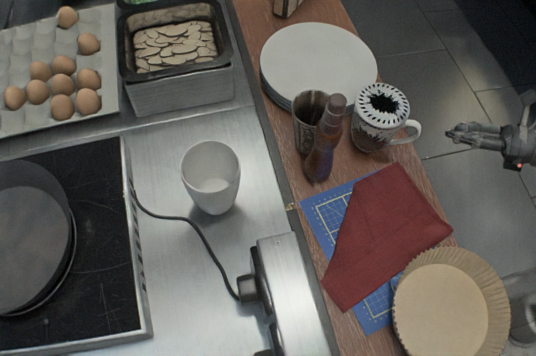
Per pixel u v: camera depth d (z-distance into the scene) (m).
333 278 0.626
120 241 0.531
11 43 0.747
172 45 0.694
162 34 0.707
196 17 0.743
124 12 0.743
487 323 0.600
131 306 0.491
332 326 0.597
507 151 0.581
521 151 0.571
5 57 0.758
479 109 1.898
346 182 0.713
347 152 0.742
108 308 0.488
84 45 0.718
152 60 0.676
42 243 0.519
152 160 0.662
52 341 0.463
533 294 0.751
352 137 0.725
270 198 0.638
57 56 0.688
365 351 0.580
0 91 0.716
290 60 0.789
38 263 0.505
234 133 0.692
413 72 1.987
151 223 0.610
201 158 0.593
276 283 0.472
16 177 0.546
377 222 0.675
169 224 0.611
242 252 0.596
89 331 0.473
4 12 0.835
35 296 0.443
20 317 0.473
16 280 0.492
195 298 0.561
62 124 0.689
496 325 0.581
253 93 0.737
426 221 0.679
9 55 0.721
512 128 0.593
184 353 0.524
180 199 0.631
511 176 1.725
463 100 1.918
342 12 0.924
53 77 0.668
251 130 0.696
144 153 0.667
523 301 0.747
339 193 0.700
